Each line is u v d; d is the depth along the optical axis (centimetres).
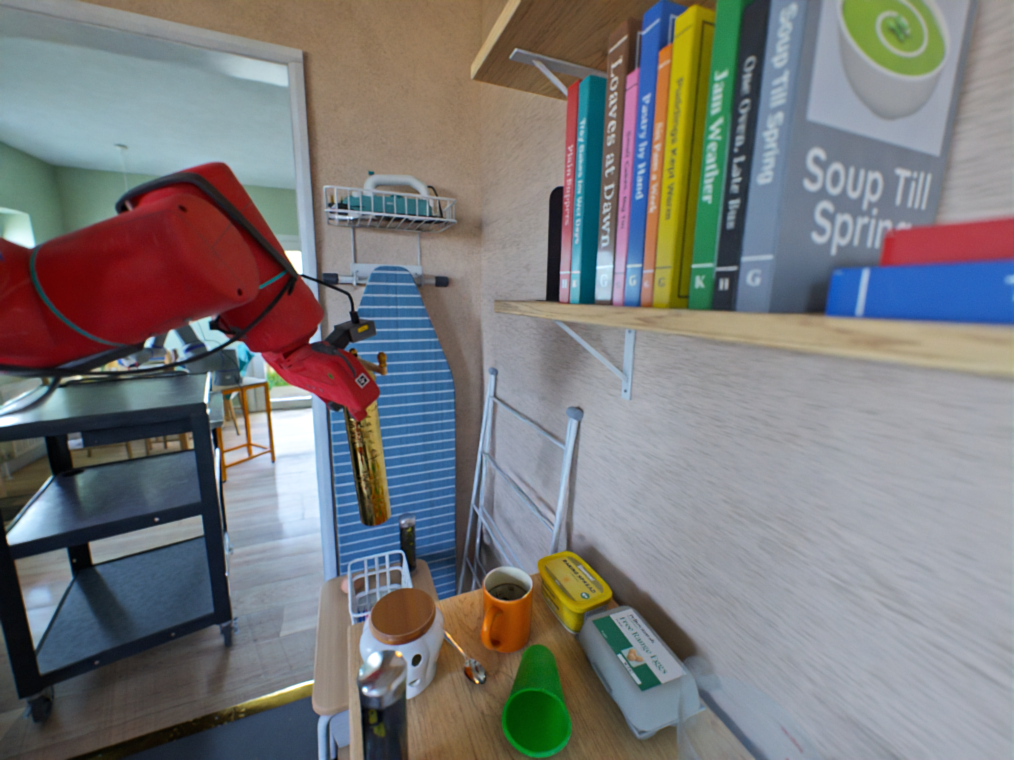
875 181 27.3
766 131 24.8
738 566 51.3
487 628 58.0
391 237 125.1
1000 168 29.4
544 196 93.4
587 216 44.0
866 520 38.2
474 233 134.8
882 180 27.6
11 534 127.2
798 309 26.5
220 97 243.0
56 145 328.8
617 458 73.2
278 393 570.5
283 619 177.1
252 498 280.1
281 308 44.5
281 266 44.2
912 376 34.6
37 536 126.4
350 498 122.7
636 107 35.3
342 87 113.4
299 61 107.6
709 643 56.2
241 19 102.5
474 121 128.7
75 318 31.4
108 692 143.9
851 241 27.4
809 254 26.0
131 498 150.3
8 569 120.8
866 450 37.9
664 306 33.5
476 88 127.2
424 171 125.5
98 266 30.3
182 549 194.0
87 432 130.1
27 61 207.5
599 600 65.0
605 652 55.1
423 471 130.2
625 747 49.4
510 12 45.6
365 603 104.2
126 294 31.2
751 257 26.2
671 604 62.6
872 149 26.6
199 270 31.5
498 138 117.3
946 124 29.3
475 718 52.5
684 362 57.6
